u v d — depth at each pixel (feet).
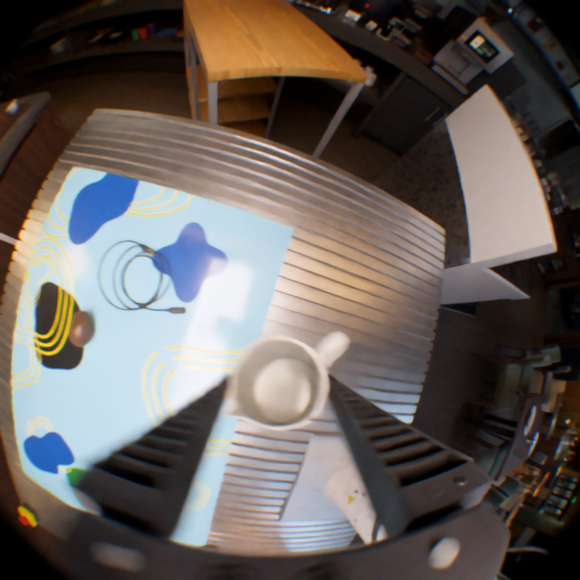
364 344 1.712
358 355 1.688
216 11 1.310
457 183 2.228
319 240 1.717
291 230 1.667
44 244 1.116
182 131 1.536
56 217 1.166
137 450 0.181
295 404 0.681
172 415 0.280
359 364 1.682
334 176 1.836
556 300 10.119
